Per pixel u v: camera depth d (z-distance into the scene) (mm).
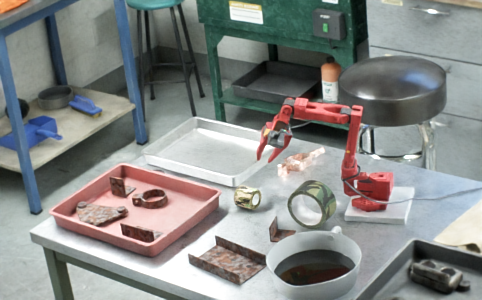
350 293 2260
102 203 2723
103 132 5147
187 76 5077
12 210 4550
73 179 4745
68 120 4791
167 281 2383
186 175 2817
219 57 5511
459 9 3822
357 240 2444
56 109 4916
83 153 4967
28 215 4496
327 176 2729
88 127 4701
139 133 4945
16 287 4005
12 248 4266
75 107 4844
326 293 2219
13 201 4621
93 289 3941
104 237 2542
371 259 2367
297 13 4335
